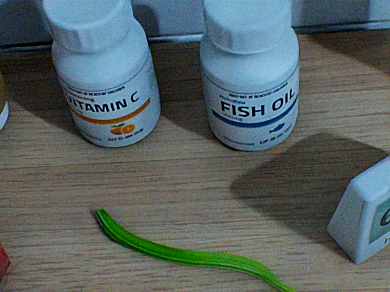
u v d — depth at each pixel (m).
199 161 0.428
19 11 0.464
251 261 0.385
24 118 0.458
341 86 0.448
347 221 0.360
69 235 0.409
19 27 0.476
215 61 0.378
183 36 0.485
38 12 0.465
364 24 0.476
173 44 0.480
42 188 0.428
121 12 0.366
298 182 0.414
